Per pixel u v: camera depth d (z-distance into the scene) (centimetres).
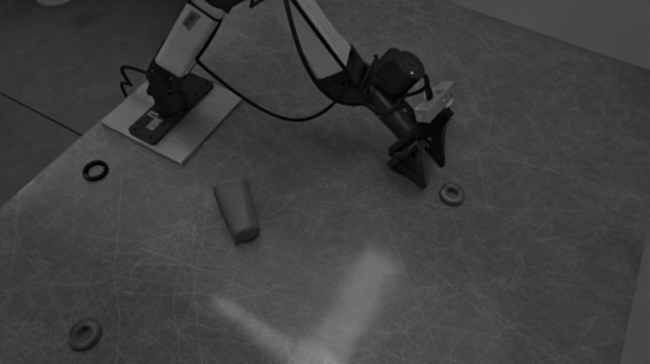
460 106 102.5
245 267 80.4
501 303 77.7
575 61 111.5
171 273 79.5
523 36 116.3
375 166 93.0
